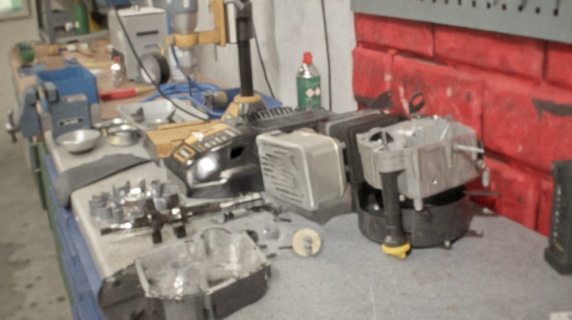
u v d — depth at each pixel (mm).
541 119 1059
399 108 1444
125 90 2266
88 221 1238
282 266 1024
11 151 4845
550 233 970
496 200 1198
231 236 1031
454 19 1179
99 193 1378
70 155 1659
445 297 904
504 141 1155
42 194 3419
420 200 993
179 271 930
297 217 1205
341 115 1255
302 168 1081
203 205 1140
